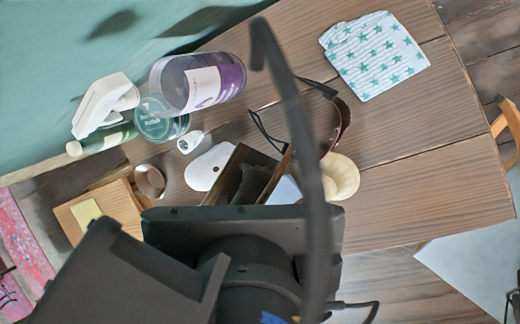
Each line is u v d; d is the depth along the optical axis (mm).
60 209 1051
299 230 216
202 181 577
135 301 115
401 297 1444
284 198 624
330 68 516
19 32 293
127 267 122
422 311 1415
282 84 77
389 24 441
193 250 219
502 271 600
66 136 932
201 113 654
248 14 580
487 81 1026
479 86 1046
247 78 586
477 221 480
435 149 482
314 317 66
